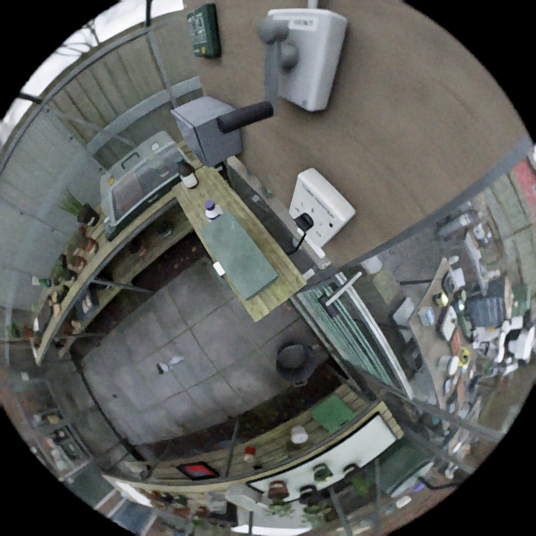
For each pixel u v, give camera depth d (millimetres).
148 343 1303
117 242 701
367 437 429
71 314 998
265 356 1293
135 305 1392
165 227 1097
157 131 943
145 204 710
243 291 385
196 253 1515
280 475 384
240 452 754
